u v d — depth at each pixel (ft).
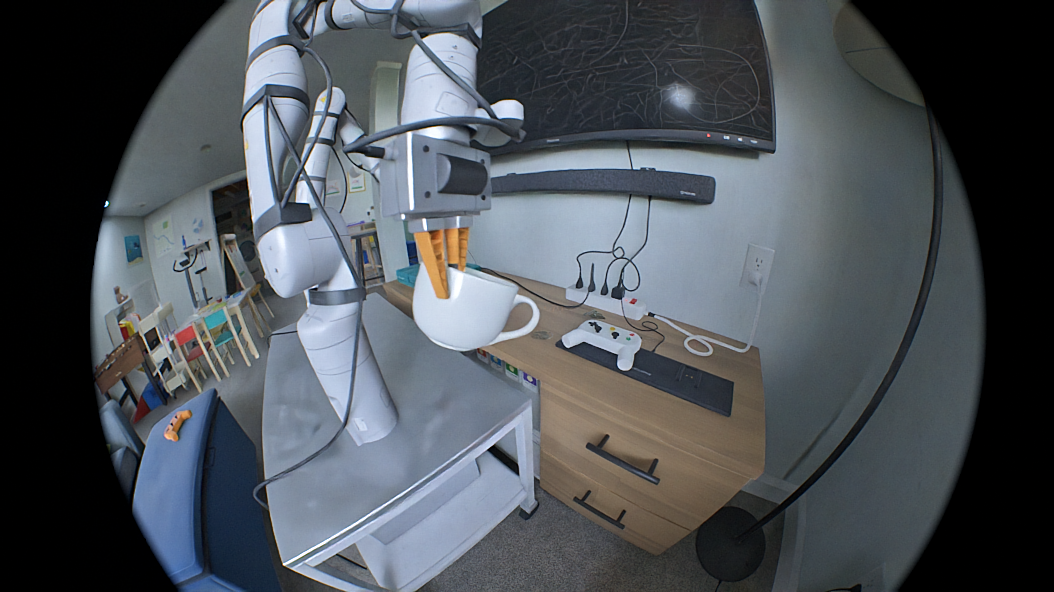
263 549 0.849
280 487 0.645
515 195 2.831
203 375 2.853
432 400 1.325
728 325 1.831
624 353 1.416
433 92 0.478
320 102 1.191
